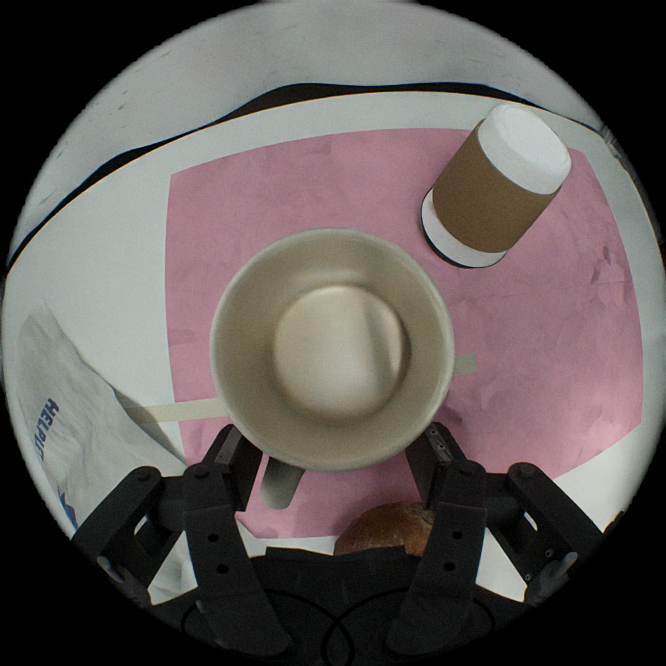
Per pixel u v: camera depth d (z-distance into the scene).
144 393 0.195
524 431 0.182
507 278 0.192
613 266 0.189
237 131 0.212
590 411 0.180
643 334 0.182
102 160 0.213
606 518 0.164
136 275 0.204
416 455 0.106
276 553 0.054
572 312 0.188
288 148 0.207
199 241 0.203
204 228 0.204
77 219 0.215
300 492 0.185
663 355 0.177
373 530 0.149
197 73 0.151
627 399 0.178
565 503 0.055
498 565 0.172
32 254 0.218
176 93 0.162
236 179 0.207
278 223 0.202
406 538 0.139
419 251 0.196
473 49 0.154
